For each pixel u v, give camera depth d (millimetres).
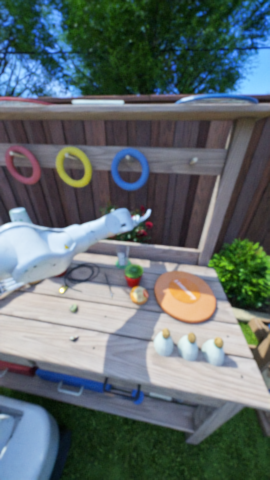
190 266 838
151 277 753
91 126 1472
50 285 689
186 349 444
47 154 687
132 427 810
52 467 578
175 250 838
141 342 489
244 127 527
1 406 650
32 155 646
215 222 710
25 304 599
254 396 385
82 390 768
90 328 524
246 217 1678
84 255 900
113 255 923
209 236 750
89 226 484
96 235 489
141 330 523
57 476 656
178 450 750
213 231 734
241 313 1350
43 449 538
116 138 1474
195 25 3754
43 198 1923
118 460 721
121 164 660
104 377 477
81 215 1983
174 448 755
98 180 1704
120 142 1486
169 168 640
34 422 589
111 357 450
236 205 1616
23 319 545
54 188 1832
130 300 630
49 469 559
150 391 477
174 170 641
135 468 704
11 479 485
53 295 643
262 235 1749
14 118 650
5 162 672
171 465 713
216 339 431
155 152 618
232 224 1724
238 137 543
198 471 702
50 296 636
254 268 1277
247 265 1327
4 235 309
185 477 682
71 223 2069
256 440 779
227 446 765
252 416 857
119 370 424
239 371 430
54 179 1776
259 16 4060
